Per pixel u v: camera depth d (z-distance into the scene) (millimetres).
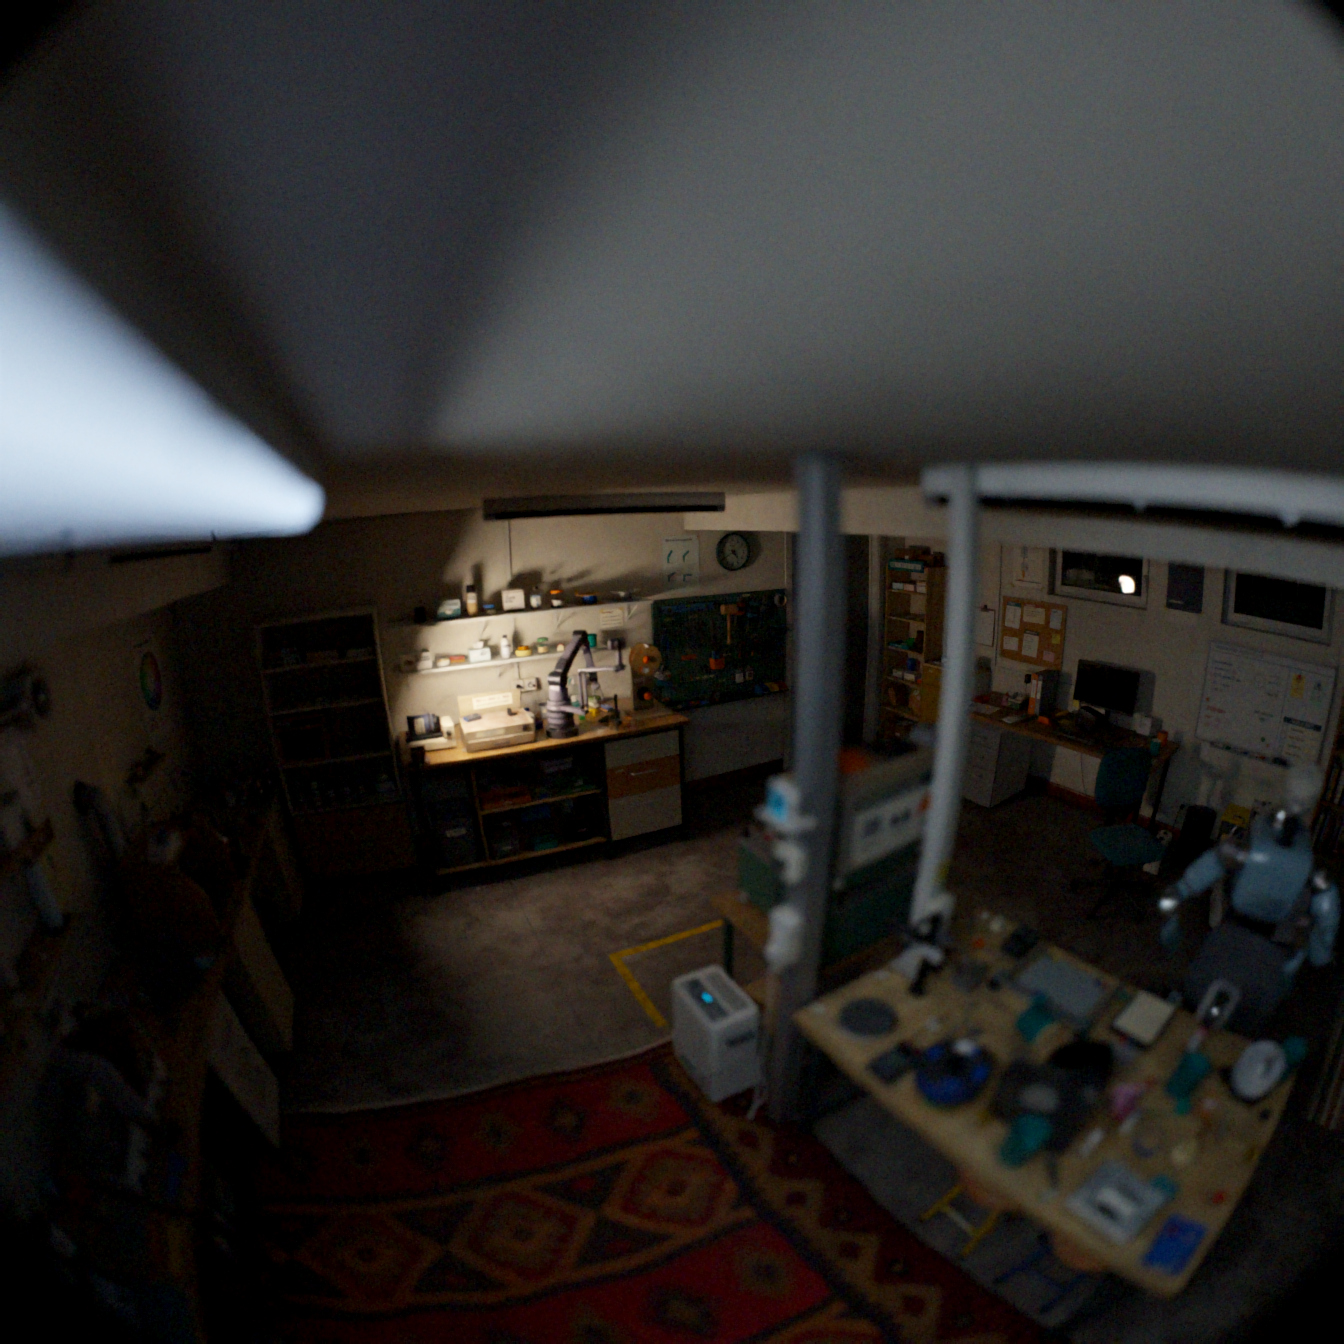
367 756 3255
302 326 283
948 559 5033
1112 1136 803
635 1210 1325
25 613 779
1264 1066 670
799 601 1373
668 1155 1585
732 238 249
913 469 1575
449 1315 752
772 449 1205
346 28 68
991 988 1465
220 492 319
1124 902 2690
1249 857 1214
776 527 3390
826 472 1269
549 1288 950
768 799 4635
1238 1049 855
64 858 1146
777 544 4785
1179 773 3162
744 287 318
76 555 913
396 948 2714
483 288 290
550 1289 947
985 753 4135
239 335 262
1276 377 266
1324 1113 637
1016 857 3431
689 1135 1684
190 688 2886
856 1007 1482
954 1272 893
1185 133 85
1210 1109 698
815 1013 1516
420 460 1039
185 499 266
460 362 438
